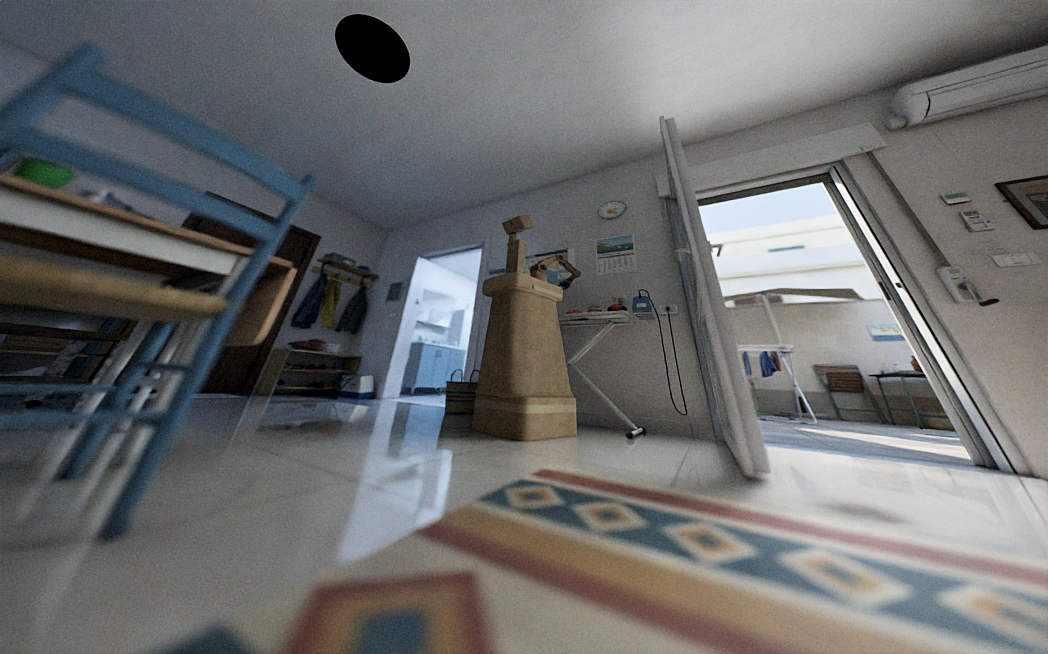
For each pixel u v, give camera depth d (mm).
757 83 2049
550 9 1709
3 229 802
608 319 1950
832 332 4339
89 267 954
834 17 1671
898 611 370
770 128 2296
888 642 321
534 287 1763
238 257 979
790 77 1998
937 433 2816
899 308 1649
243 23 1869
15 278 411
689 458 1162
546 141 2645
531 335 1598
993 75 1620
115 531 434
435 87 2210
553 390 1559
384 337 3423
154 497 568
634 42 1848
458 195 3502
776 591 394
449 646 286
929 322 1488
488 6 1712
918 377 3729
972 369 1351
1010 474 1195
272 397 2570
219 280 1026
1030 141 1577
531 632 307
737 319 4969
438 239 3753
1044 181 1485
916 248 1608
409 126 2570
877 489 894
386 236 4417
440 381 4157
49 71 439
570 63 1991
